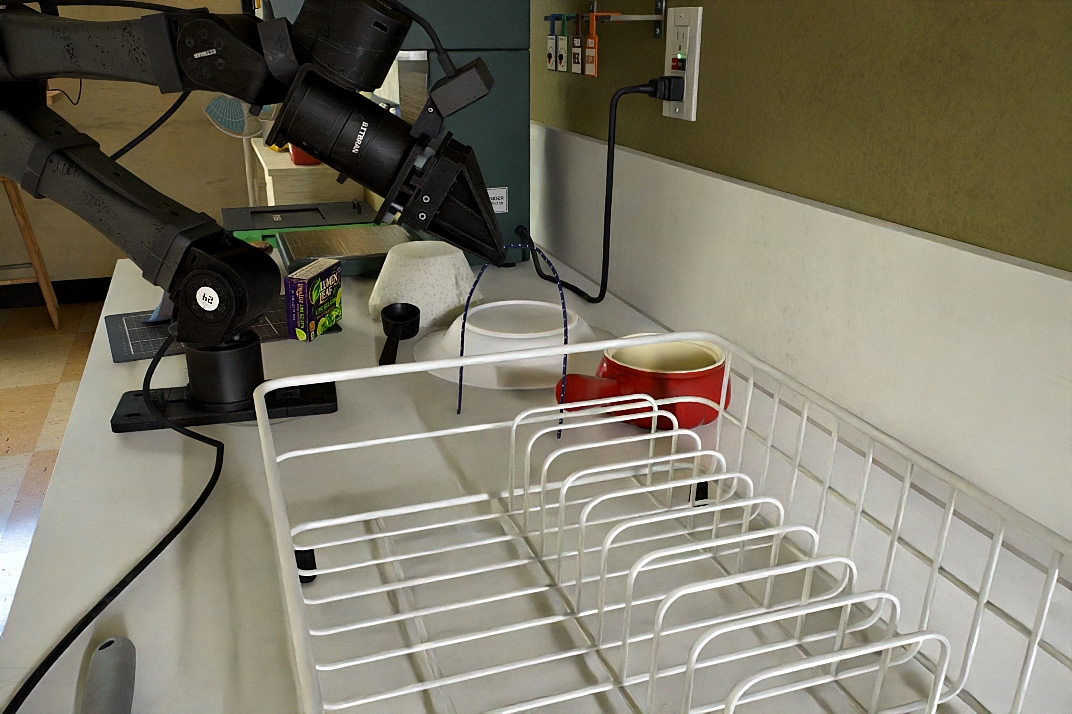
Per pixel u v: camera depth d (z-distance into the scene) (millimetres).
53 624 545
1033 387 591
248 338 830
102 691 458
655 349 870
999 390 617
